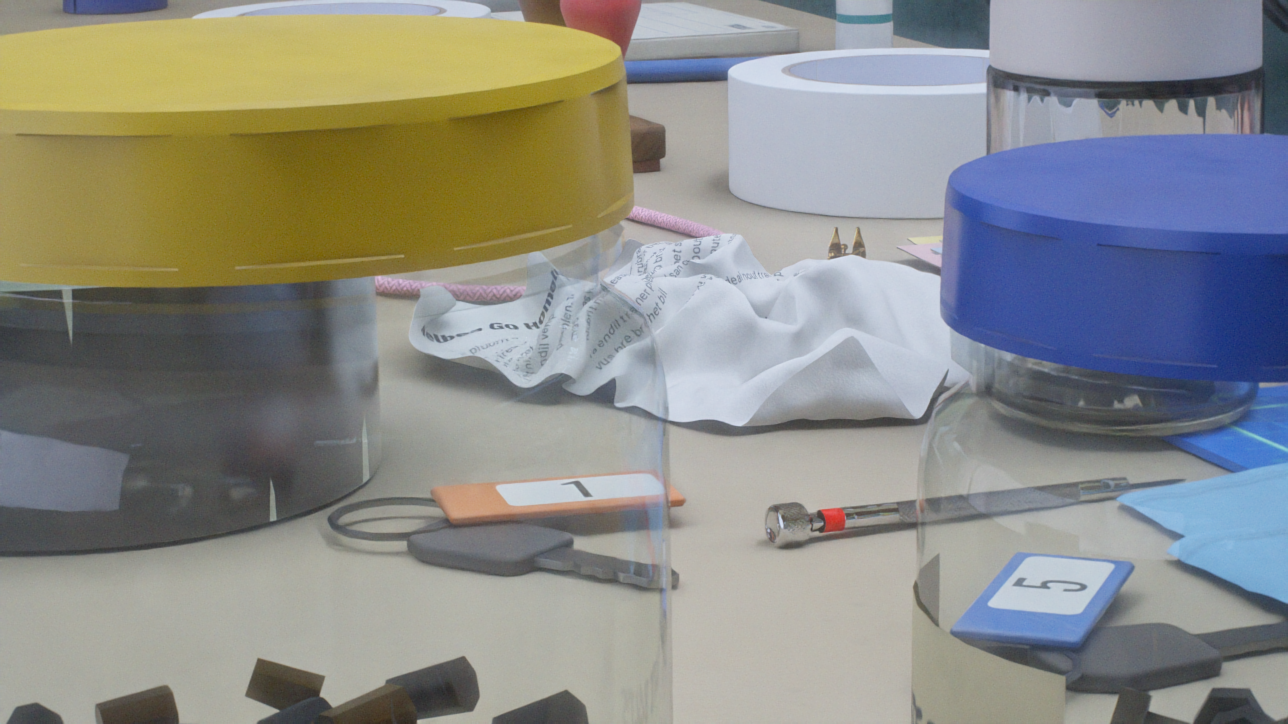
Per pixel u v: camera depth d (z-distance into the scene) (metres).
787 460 0.609
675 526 0.562
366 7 1.167
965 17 2.156
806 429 0.634
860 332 0.650
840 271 0.671
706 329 0.669
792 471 0.600
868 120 0.879
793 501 0.578
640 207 0.887
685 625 0.502
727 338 0.665
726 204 0.914
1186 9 0.589
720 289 0.672
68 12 1.531
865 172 0.882
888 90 0.882
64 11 1.536
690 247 0.700
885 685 0.469
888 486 0.587
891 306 0.670
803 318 0.662
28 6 1.574
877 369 0.634
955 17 2.154
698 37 1.274
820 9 2.120
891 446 0.618
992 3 0.615
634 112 1.119
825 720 0.454
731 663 0.482
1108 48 0.591
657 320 0.677
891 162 0.880
